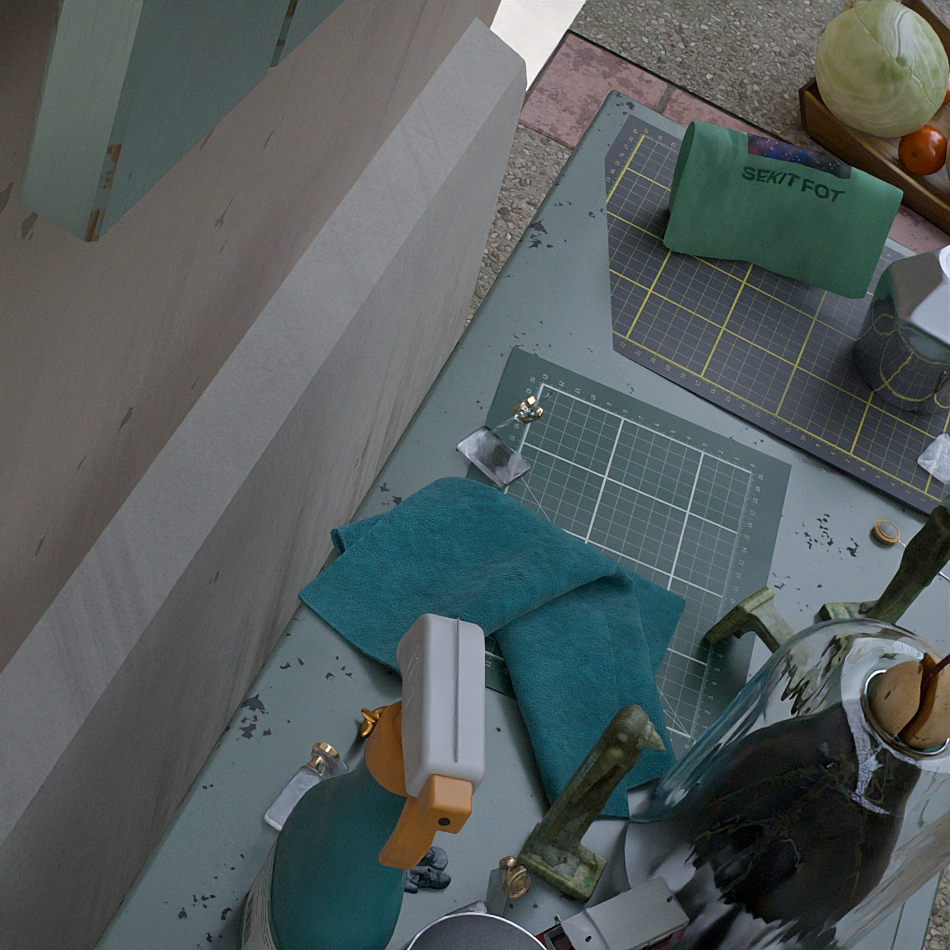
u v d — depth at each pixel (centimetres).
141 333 116.3
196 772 164.3
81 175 60.5
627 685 107.6
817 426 127.4
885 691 91.3
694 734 108.7
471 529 110.3
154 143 62.3
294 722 101.2
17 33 72.6
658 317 129.1
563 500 116.3
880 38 258.2
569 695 106.3
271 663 102.9
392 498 112.4
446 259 181.2
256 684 101.9
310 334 153.6
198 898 93.4
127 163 60.9
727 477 121.6
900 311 126.5
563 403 121.2
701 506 119.4
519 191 248.0
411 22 151.5
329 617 105.6
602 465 119.0
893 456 127.9
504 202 245.9
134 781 144.2
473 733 75.8
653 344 127.3
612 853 102.7
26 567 117.7
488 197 189.3
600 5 277.7
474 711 76.5
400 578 108.0
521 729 105.6
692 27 281.3
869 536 123.3
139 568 135.1
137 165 61.9
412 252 166.1
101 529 133.9
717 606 115.0
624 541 115.8
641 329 127.9
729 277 133.7
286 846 87.0
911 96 260.1
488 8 188.0
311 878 84.4
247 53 66.1
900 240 266.0
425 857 98.2
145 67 57.8
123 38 56.8
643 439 121.4
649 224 134.5
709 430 123.6
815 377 130.2
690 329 129.3
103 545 134.4
